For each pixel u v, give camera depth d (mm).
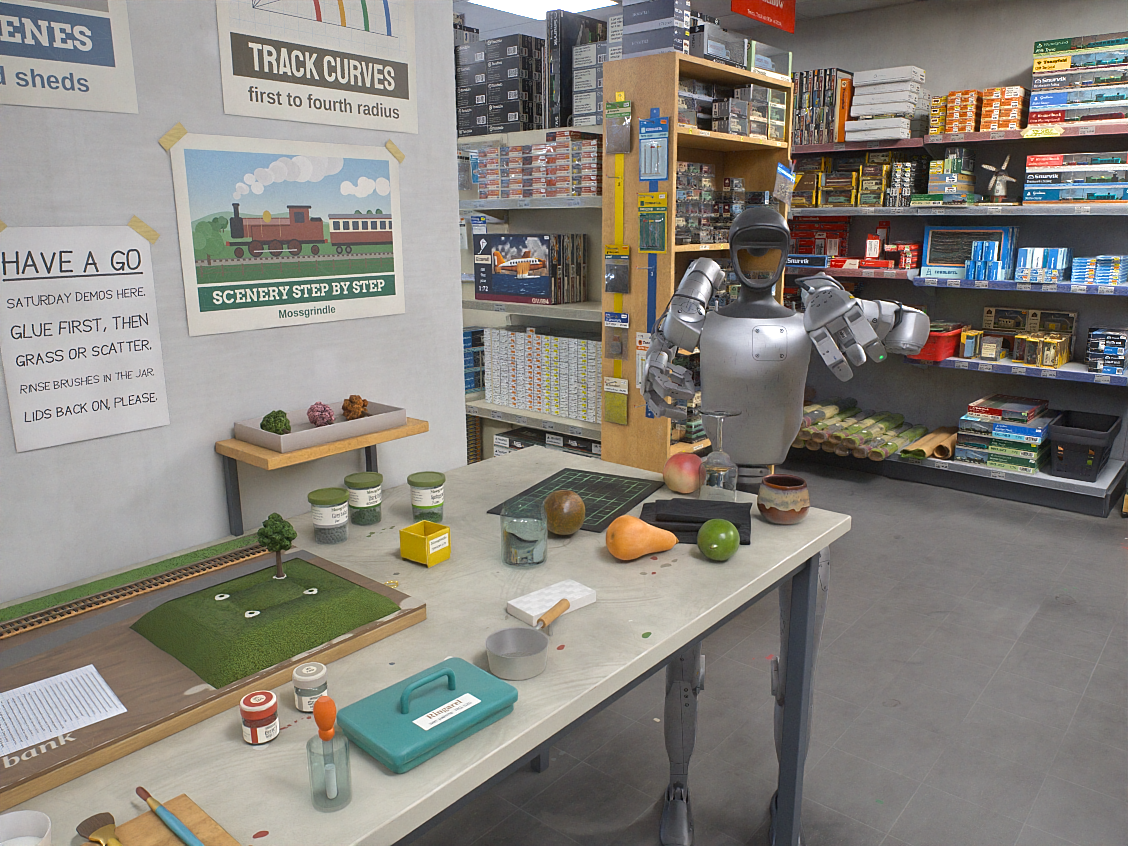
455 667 917
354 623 1011
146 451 1263
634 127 2681
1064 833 1811
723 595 1150
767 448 1612
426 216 1605
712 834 1823
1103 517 3748
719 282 1758
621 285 2805
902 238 4628
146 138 1197
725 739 2161
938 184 4118
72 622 1025
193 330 1290
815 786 1976
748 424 1601
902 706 2300
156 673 908
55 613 1032
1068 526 3641
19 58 1062
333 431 1331
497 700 854
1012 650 2594
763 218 1517
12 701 853
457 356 1719
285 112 1352
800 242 4924
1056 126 3737
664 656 1035
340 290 1481
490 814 1889
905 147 4338
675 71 2552
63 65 1102
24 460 1137
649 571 1231
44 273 1121
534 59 3665
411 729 804
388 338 1579
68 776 765
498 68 3679
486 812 1896
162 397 1268
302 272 1419
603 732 2194
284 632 954
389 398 1601
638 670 993
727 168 3349
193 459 1322
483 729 849
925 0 4350
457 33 3841
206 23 1237
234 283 1329
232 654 906
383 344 1572
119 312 1203
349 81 1433
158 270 1238
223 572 1173
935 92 4409
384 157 1510
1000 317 4296
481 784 882
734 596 1157
